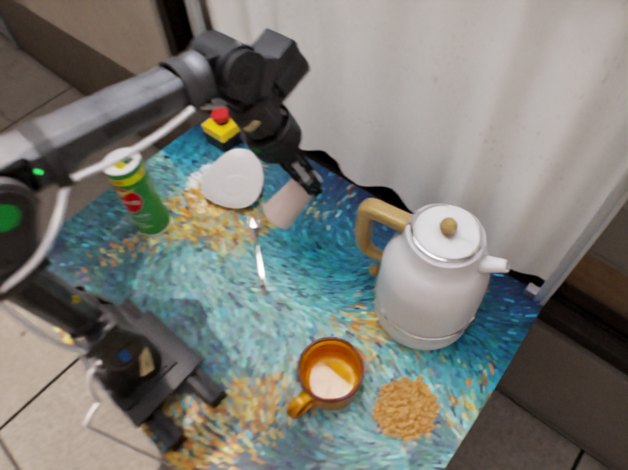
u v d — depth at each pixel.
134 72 1.738
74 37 1.946
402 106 0.752
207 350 0.736
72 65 2.230
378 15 0.636
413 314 0.635
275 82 0.541
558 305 1.056
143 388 0.659
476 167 0.697
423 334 0.670
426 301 0.604
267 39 0.535
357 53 0.702
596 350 1.012
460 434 0.646
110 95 0.408
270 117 0.559
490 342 0.728
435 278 0.583
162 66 0.448
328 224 0.880
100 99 0.403
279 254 0.843
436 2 0.561
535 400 1.316
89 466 1.317
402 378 0.695
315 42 0.781
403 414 0.641
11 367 1.508
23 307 0.430
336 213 0.895
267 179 0.954
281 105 0.601
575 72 0.497
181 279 0.817
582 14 0.453
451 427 0.653
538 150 0.601
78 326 0.498
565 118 0.541
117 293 0.803
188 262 0.838
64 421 1.398
